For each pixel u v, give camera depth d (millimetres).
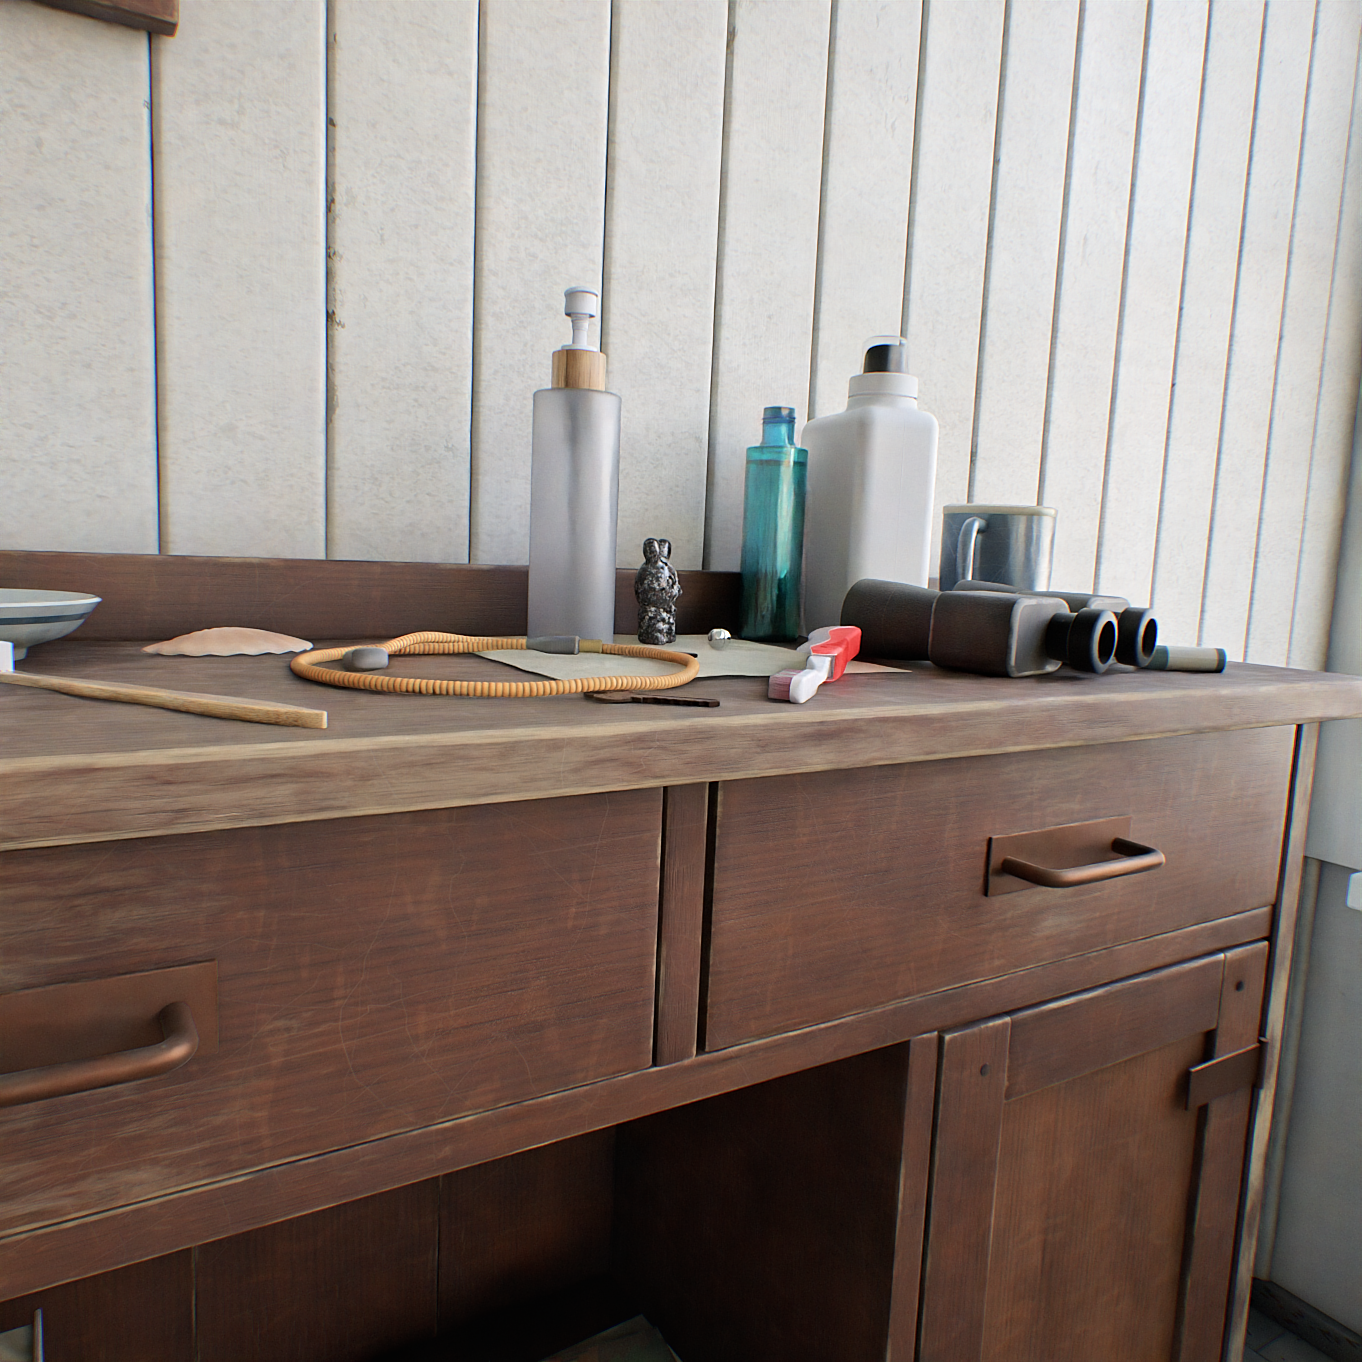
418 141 609
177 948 309
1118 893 554
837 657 488
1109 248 935
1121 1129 599
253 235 570
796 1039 450
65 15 513
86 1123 303
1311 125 1073
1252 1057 649
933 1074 498
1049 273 900
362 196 597
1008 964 514
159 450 562
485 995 365
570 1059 387
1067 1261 587
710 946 416
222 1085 322
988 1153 526
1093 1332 611
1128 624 590
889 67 782
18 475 528
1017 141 860
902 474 660
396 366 620
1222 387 1051
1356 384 1183
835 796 439
